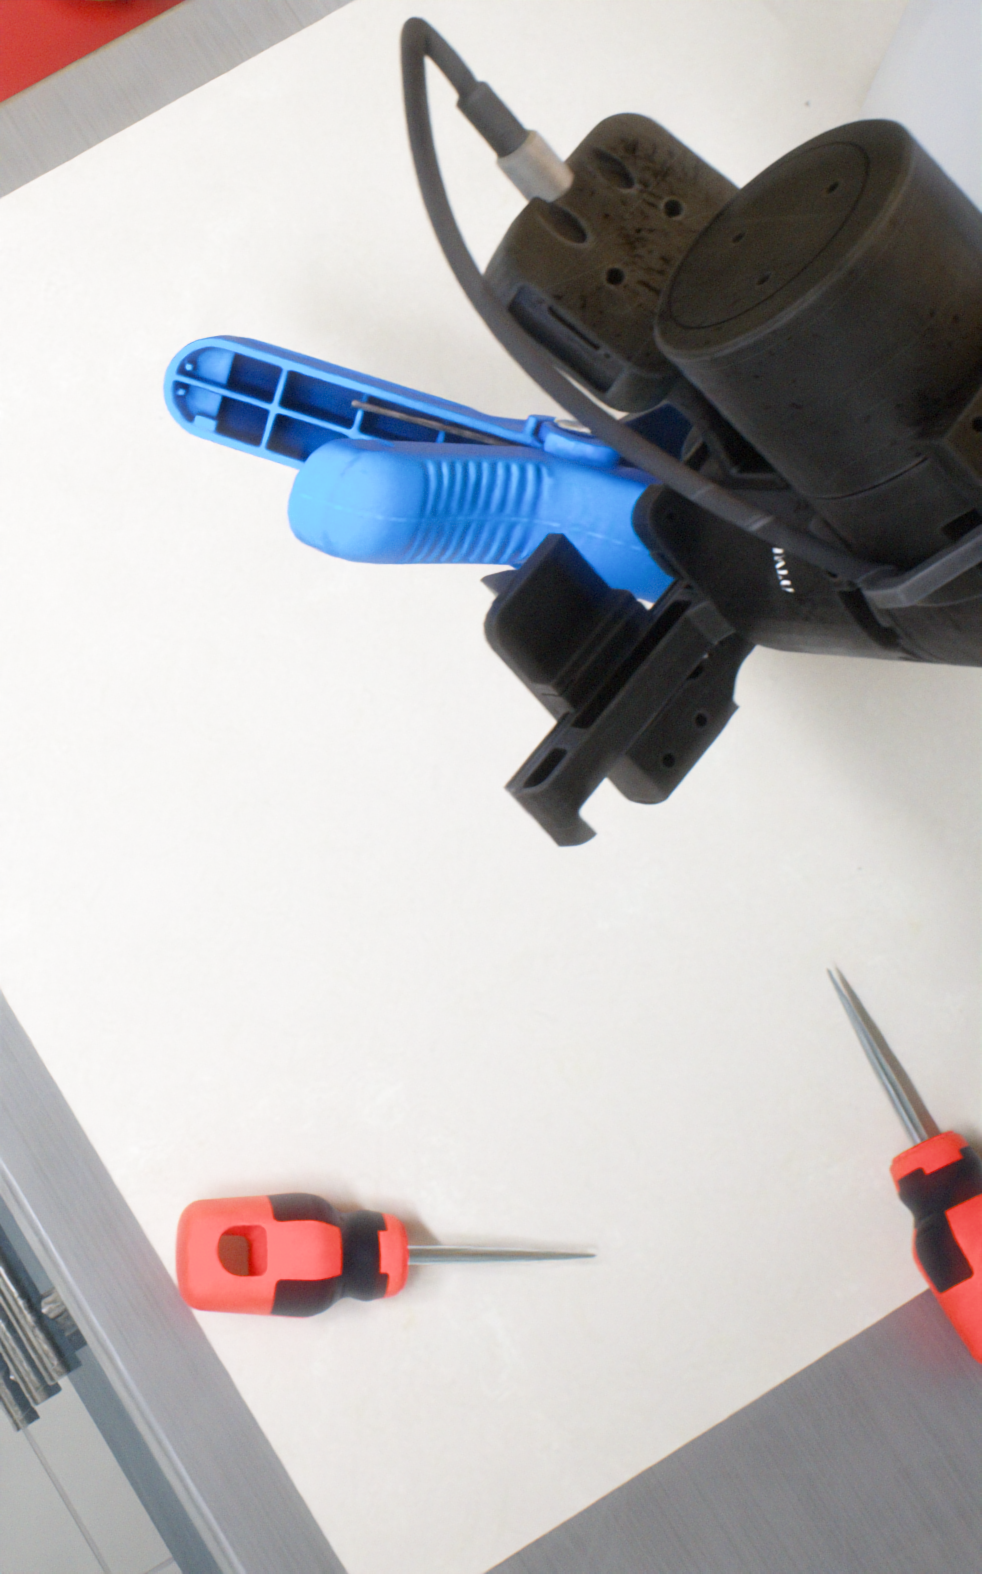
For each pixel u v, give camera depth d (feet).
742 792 3.482
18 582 3.520
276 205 3.625
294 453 3.125
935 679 3.514
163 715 3.489
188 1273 3.264
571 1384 3.336
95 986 3.421
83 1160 3.383
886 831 3.475
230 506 3.544
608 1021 3.423
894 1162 3.343
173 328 3.589
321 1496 3.306
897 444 2.330
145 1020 3.414
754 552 2.618
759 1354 3.347
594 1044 3.417
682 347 2.367
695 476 2.334
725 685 2.744
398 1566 3.292
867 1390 3.344
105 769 3.474
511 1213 3.375
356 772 3.479
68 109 3.650
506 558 2.955
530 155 2.547
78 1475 6.175
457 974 3.431
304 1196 3.300
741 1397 3.337
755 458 2.625
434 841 3.463
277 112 3.650
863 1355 3.352
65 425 3.561
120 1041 3.408
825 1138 3.399
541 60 3.670
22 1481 6.170
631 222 2.559
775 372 2.320
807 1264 3.369
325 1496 3.306
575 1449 3.322
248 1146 3.386
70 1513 6.159
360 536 2.811
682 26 3.683
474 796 3.475
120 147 3.637
